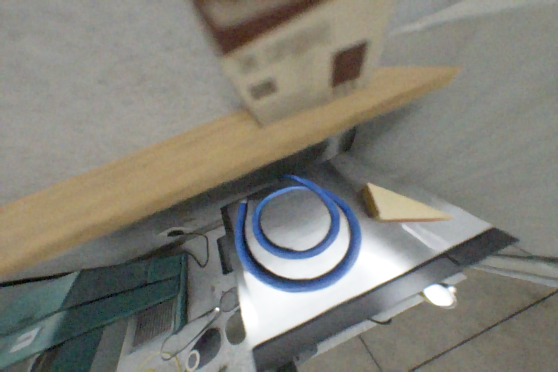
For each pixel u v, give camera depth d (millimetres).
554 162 156
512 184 197
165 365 374
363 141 393
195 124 222
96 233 121
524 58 132
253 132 151
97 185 166
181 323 409
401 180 278
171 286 451
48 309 275
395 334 796
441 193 300
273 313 194
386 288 183
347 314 176
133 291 371
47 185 211
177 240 577
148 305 379
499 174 202
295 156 416
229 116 213
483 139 191
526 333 695
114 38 128
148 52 143
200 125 222
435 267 184
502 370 650
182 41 145
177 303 440
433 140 243
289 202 313
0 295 346
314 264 221
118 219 117
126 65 144
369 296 182
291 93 127
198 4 70
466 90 174
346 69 125
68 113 156
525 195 194
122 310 334
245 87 109
